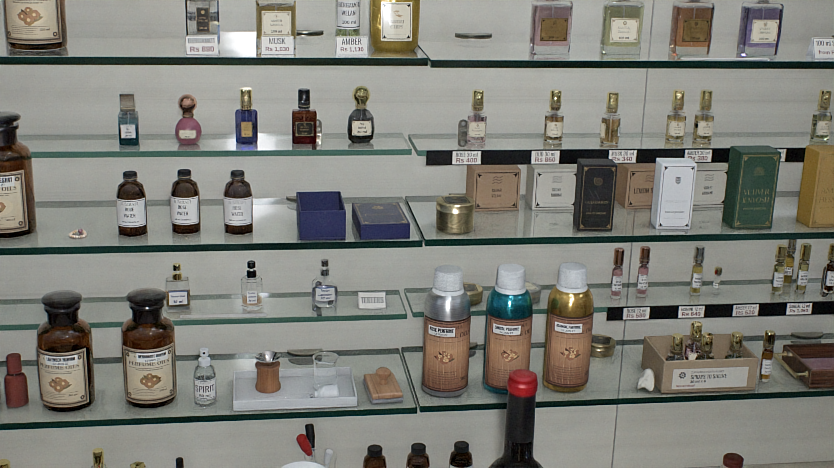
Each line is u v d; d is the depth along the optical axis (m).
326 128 2.115
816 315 2.380
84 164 2.073
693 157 2.097
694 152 2.095
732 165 2.033
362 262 2.205
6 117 1.841
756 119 2.227
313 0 2.040
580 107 2.170
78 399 1.973
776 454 2.472
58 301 1.931
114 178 2.089
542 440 2.381
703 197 2.150
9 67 2.003
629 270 2.295
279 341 2.232
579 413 2.374
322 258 2.192
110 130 2.061
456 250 2.225
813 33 2.189
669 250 2.288
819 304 2.229
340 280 2.211
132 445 2.257
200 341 2.209
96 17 1.998
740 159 2.000
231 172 1.911
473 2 2.081
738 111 2.217
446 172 2.173
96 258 2.130
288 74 2.075
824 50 1.959
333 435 2.311
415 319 2.257
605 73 2.157
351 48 1.840
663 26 2.144
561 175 2.097
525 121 2.164
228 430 2.275
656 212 2.023
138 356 1.963
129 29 2.012
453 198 1.988
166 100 2.059
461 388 2.070
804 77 2.214
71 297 1.948
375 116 2.121
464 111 2.141
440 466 2.367
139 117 2.061
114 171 2.085
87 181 2.084
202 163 2.103
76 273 2.134
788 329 2.381
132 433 2.249
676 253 2.292
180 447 2.272
